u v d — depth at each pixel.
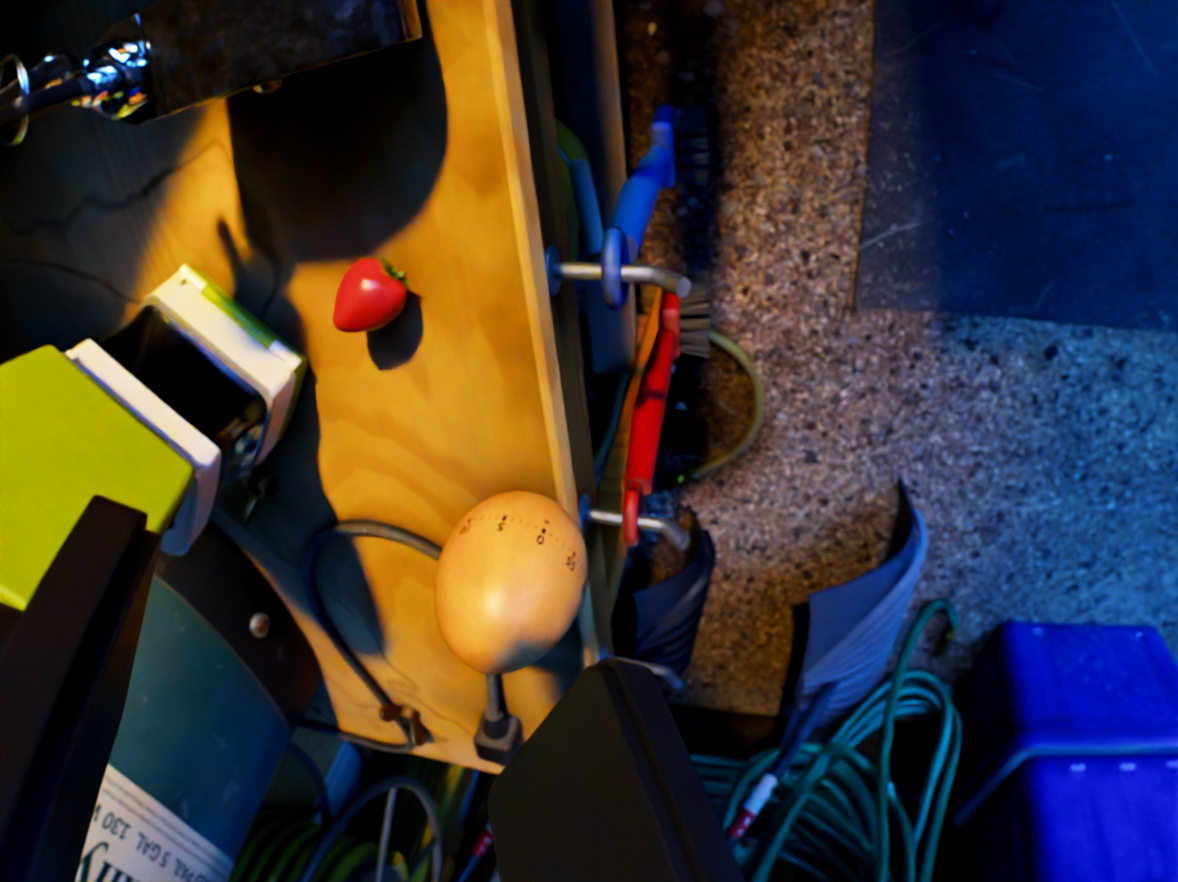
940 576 1.379
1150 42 0.669
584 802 0.065
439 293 0.229
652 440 0.392
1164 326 0.907
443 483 0.288
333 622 0.393
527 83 0.230
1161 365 0.952
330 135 0.200
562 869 0.063
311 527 0.335
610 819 0.060
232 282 0.248
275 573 0.376
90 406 0.174
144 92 0.138
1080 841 0.945
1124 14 0.661
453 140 0.194
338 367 0.262
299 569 0.365
